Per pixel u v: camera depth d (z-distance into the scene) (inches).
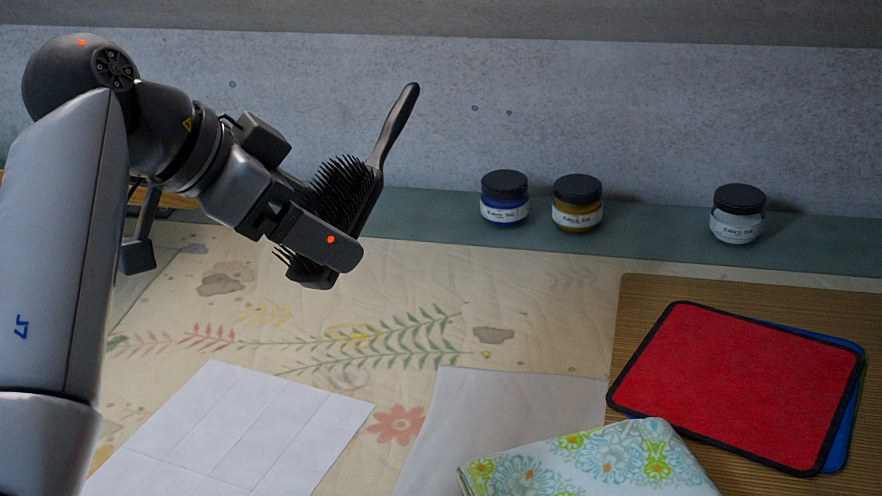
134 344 41.45
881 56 44.05
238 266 46.59
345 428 35.97
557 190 46.98
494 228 48.69
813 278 42.91
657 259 45.31
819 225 47.15
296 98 52.93
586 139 49.97
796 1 41.24
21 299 19.87
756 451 33.15
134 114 23.96
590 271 44.44
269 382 38.61
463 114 50.94
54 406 18.98
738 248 45.73
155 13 50.99
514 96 49.65
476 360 39.14
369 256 46.71
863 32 42.79
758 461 32.79
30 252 20.35
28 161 21.40
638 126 48.86
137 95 23.50
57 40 23.06
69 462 18.77
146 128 23.91
